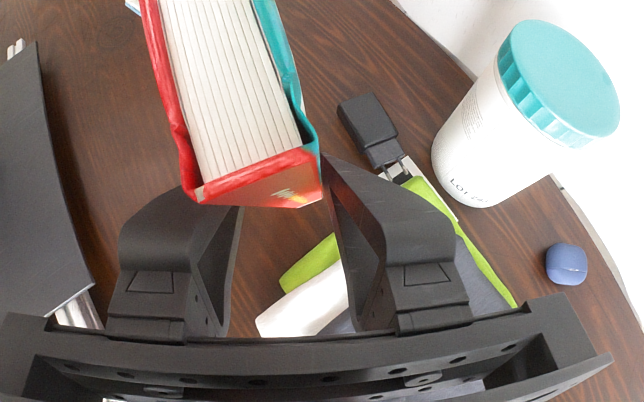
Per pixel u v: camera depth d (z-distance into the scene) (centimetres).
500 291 27.8
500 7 29.1
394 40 39.0
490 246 31.1
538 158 20.6
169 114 5.1
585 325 28.8
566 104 17.1
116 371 5.3
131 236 6.7
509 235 31.6
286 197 10.6
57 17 37.6
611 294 30.2
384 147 31.8
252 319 27.1
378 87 36.1
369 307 9.1
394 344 6.3
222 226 11.5
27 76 29.4
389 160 31.4
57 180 25.7
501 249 31.0
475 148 24.9
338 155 32.9
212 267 10.5
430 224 7.8
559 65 18.3
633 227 27.4
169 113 5.1
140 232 6.8
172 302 6.4
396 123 34.7
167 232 6.9
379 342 6.3
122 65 34.8
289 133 5.4
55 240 23.9
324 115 34.3
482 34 33.5
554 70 18.1
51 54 35.0
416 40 39.4
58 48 35.4
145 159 31.0
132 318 6.0
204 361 5.6
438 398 24.0
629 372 27.0
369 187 10.1
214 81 5.5
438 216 8.1
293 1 40.1
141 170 30.6
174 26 5.5
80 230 27.9
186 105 5.4
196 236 7.3
